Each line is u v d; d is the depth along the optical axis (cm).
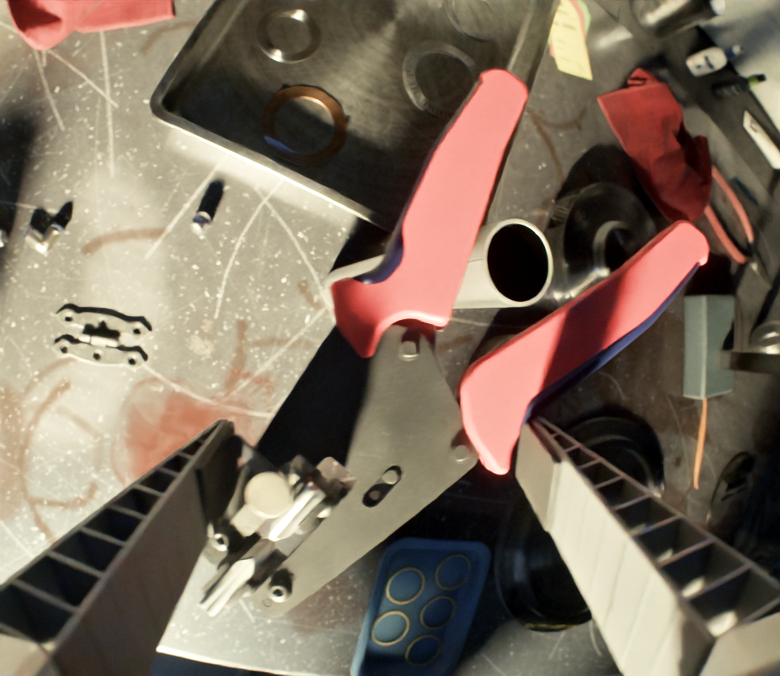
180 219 38.6
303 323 43.4
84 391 36.2
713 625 6.8
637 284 14.8
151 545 8.8
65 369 35.5
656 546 8.5
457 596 51.1
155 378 38.5
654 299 14.8
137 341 37.8
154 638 8.2
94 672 5.9
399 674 47.6
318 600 45.2
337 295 14.7
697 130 65.9
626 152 57.7
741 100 73.3
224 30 38.0
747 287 73.0
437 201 15.2
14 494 33.8
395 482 14.5
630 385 60.5
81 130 34.5
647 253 15.0
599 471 11.4
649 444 61.5
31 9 30.8
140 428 38.2
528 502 53.3
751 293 73.7
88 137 34.9
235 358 41.2
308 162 42.1
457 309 49.4
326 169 42.9
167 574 9.3
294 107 41.4
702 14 52.5
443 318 14.7
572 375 14.4
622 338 14.6
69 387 35.7
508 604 53.5
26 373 34.1
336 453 14.4
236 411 41.4
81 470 36.3
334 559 13.9
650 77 57.4
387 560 45.5
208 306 40.0
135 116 36.3
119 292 37.0
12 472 33.7
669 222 62.7
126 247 37.0
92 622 6.2
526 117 51.9
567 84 54.3
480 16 48.5
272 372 42.5
